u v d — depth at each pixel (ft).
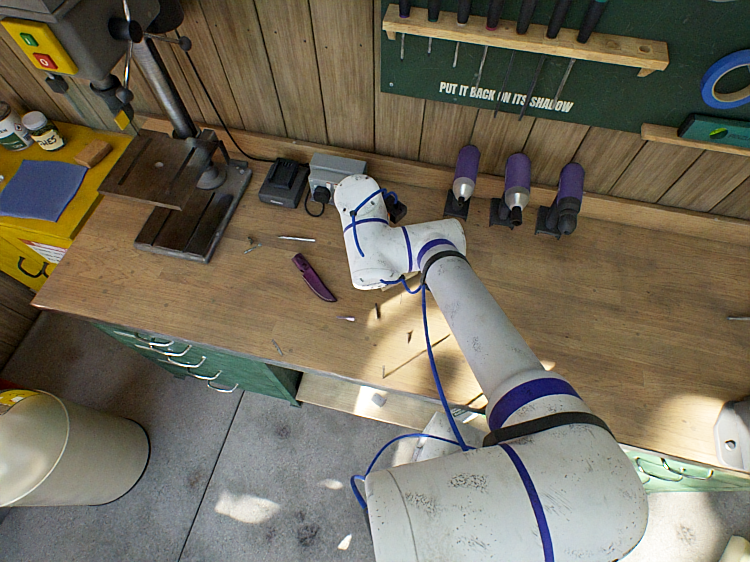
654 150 3.659
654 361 3.713
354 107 4.001
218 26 3.588
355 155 4.449
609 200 4.184
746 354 3.751
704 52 2.838
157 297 3.971
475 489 1.231
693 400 3.557
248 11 3.407
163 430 6.196
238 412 6.323
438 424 4.025
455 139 4.056
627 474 1.279
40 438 4.161
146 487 5.844
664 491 5.427
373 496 1.245
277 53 3.686
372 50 3.452
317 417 6.297
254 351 3.729
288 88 3.989
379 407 5.894
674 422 3.471
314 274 4.022
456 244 2.839
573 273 4.126
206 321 3.860
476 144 4.050
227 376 5.535
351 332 3.819
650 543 5.579
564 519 1.184
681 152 3.616
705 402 3.550
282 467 5.972
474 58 3.235
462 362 3.695
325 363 3.682
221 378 5.782
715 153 3.554
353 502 5.773
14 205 4.608
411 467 1.348
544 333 3.829
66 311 3.898
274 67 3.820
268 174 4.481
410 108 3.860
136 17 2.846
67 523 5.639
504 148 4.014
